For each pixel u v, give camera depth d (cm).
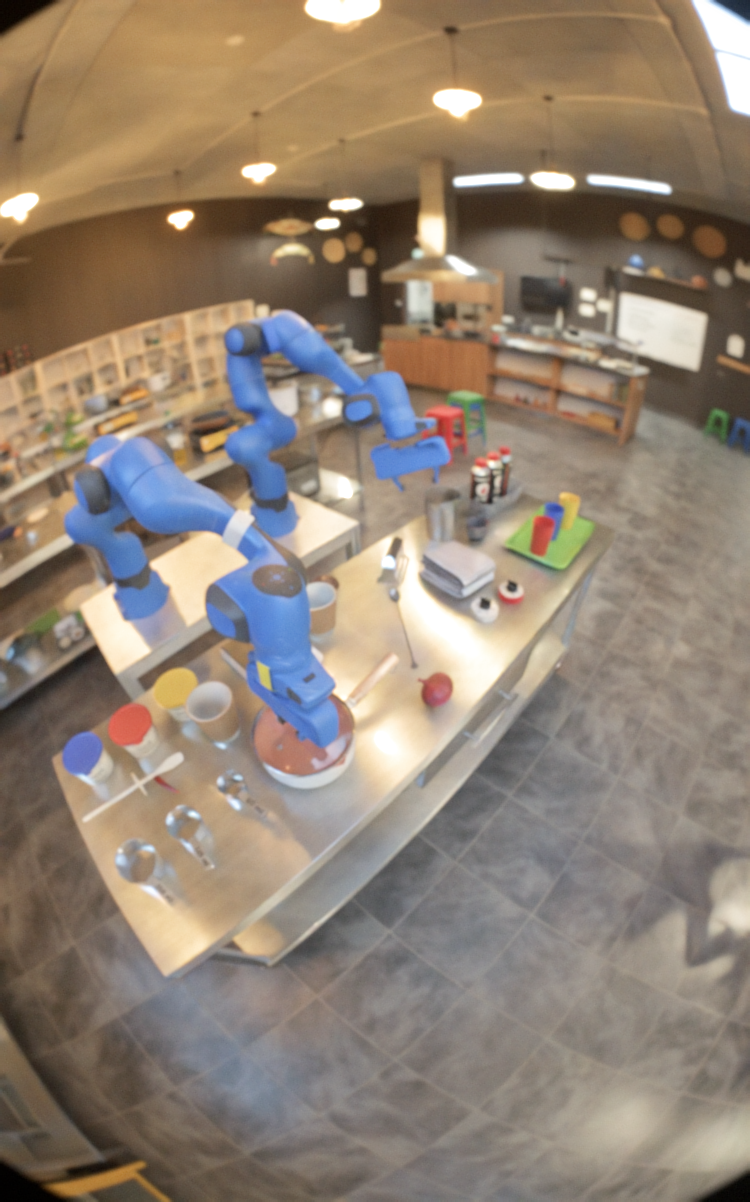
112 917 107.2
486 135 269.0
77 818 67.6
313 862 65.8
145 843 63.3
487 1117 54.8
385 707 91.6
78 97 71.3
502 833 138.7
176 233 456.0
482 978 97.8
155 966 95.8
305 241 622.2
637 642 206.3
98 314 448.5
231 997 91.5
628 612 224.2
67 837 129.2
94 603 118.9
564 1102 54.0
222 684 83.2
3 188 136.1
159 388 390.3
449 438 365.4
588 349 562.7
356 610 115.6
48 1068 43.9
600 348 574.9
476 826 141.8
